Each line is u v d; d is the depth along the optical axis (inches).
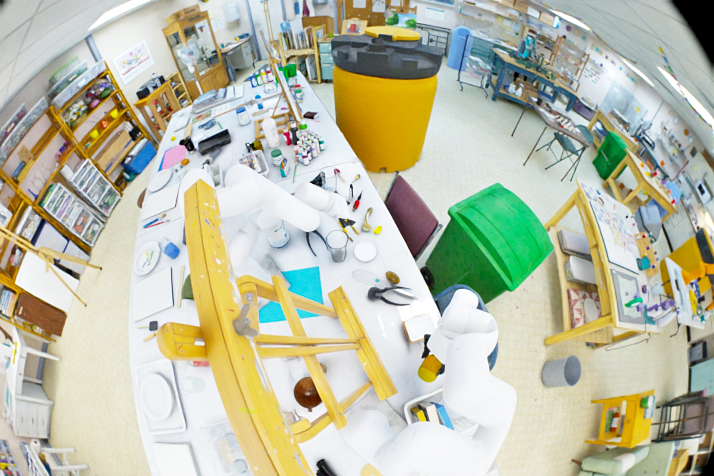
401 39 54.80
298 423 12.59
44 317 54.03
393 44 52.68
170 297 40.19
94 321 66.95
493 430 10.70
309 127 61.79
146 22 65.69
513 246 37.55
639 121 82.58
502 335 60.01
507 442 44.90
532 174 90.32
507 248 37.57
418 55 53.19
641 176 51.66
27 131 30.44
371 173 90.71
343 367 34.30
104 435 45.52
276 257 43.39
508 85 119.82
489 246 38.87
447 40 153.57
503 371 55.12
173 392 32.14
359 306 38.56
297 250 43.81
